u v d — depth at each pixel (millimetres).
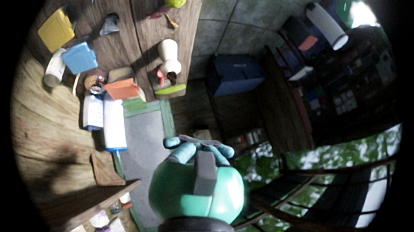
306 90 2800
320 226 345
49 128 172
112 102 487
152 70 504
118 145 447
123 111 782
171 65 343
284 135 1809
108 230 177
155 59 447
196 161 85
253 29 1364
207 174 72
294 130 1587
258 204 1248
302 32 1044
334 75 1835
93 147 482
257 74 1814
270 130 2140
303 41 1098
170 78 334
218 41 1497
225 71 1676
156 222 584
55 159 173
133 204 592
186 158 131
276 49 1858
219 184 88
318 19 812
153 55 421
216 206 70
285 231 672
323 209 622
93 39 223
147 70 491
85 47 186
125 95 456
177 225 53
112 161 665
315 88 2670
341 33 595
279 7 968
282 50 1969
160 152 762
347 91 1592
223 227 56
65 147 254
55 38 83
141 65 447
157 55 430
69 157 264
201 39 1390
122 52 340
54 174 138
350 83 1460
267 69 1888
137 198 618
